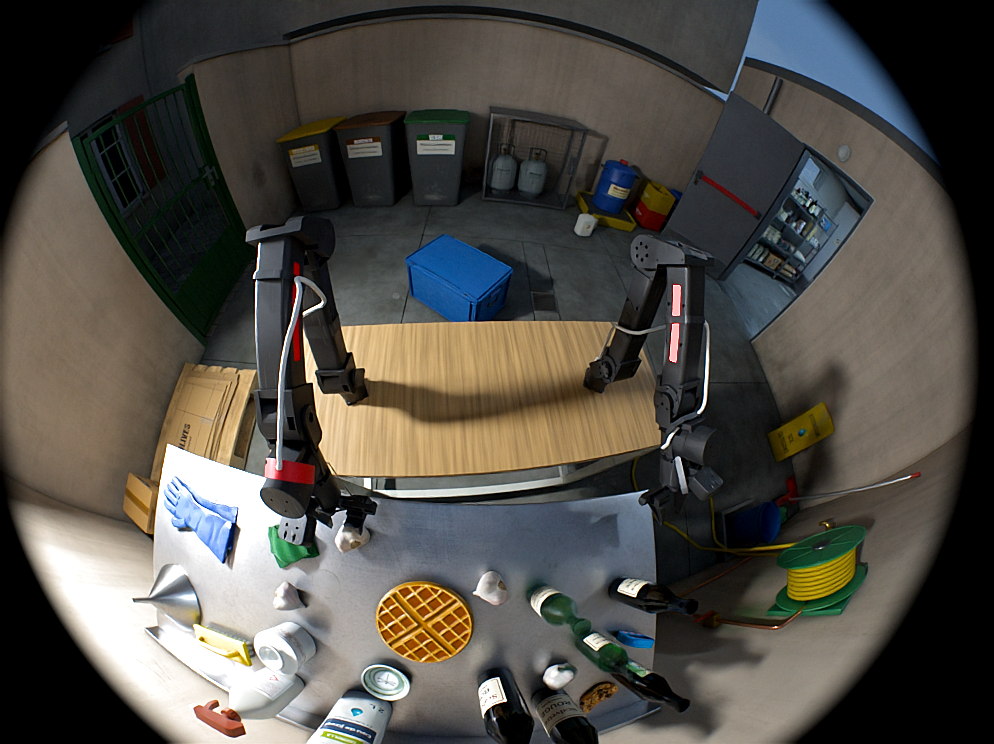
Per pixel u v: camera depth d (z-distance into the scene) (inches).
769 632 9.27
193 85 21.79
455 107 86.45
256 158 64.19
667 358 15.55
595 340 29.02
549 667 12.37
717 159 66.44
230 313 67.77
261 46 34.14
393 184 94.54
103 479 17.40
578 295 83.19
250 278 76.29
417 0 45.35
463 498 50.66
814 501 41.53
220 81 29.96
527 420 23.63
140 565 12.43
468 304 63.48
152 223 31.37
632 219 109.81
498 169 100.10
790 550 17.15
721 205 78.79
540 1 46.23
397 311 73.11
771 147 46.76
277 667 7.46
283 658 8.31
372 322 70.50
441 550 17.88
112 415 24.06
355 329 26.86
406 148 101.73
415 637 12.81
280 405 10.23
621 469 55.86
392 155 83.60
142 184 56.17
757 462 57.11
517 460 21.72
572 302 81.21
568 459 22.05
